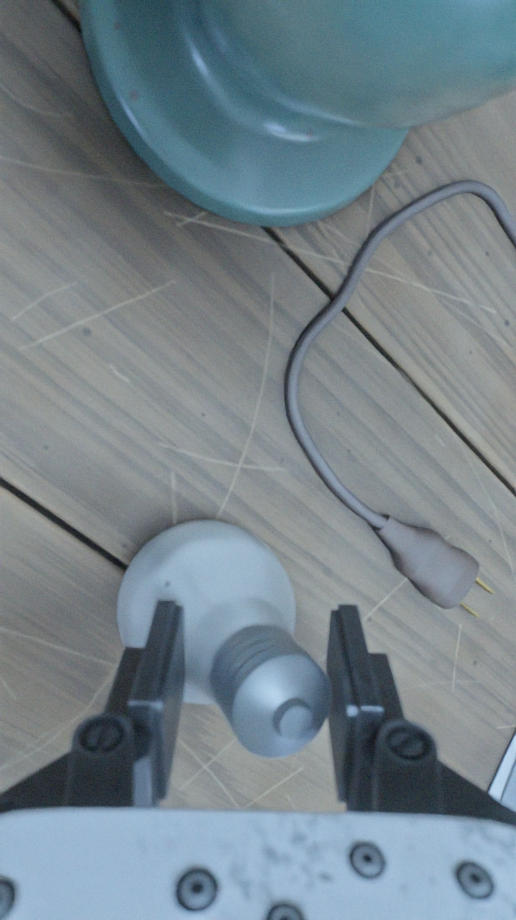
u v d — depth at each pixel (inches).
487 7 4.46
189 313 9.09
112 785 4.48
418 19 4.54
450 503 11.31
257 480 9.85
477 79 5.13
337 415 10.21
